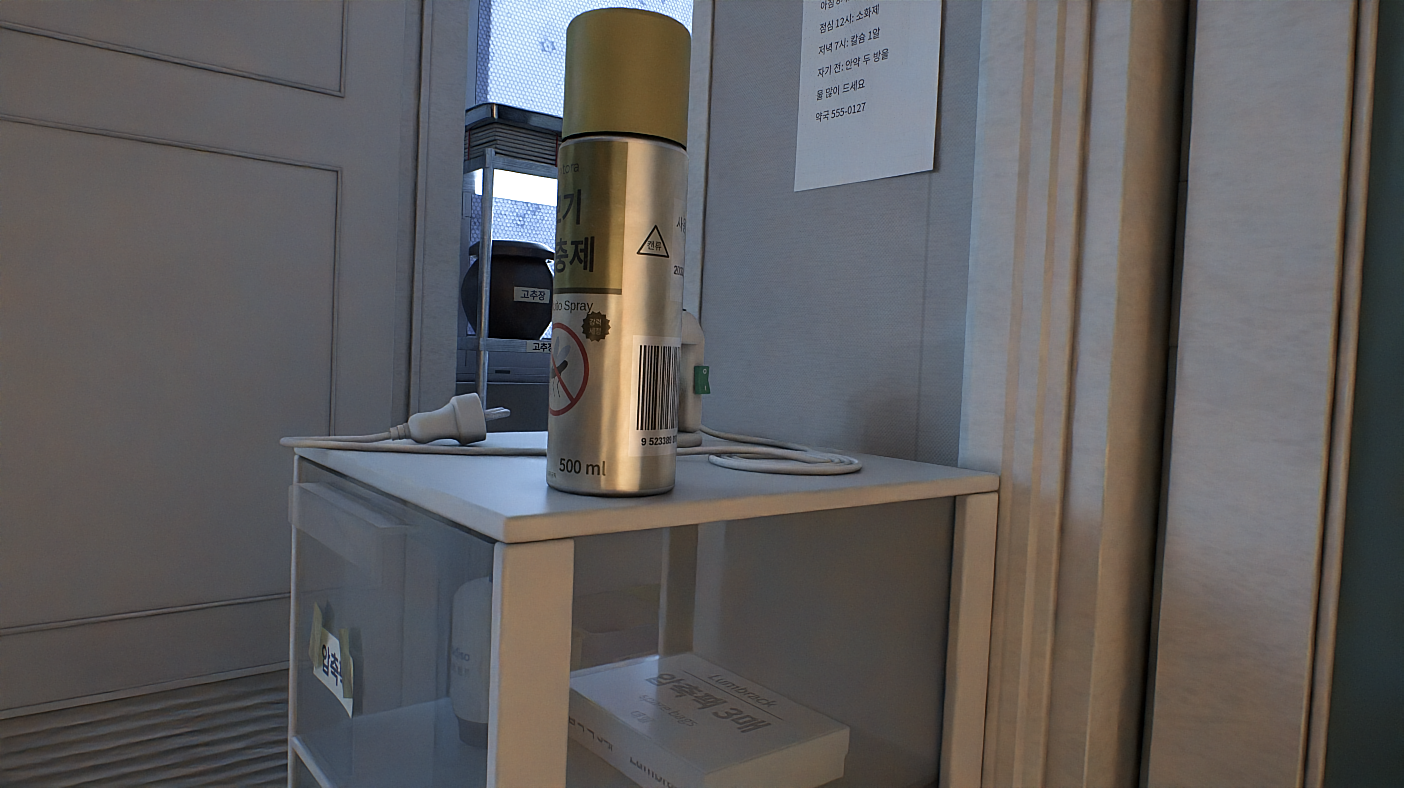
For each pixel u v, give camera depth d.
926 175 0.681
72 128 1.215
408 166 1.571
